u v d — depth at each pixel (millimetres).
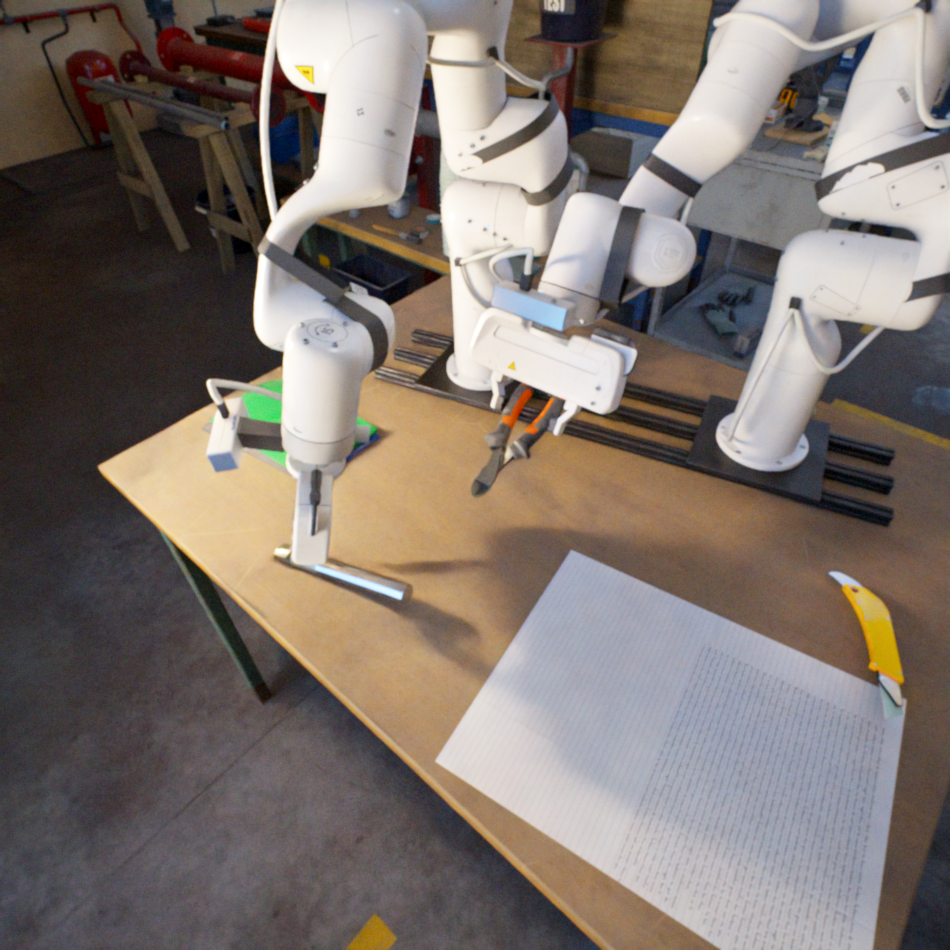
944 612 739
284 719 1465
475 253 891
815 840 571
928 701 662
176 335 2703
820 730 643
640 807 595
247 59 2850
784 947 516
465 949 1145
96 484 2049
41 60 4241
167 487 923
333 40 551
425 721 660
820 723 648
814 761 621
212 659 1581
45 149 4478
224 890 1221
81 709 1495
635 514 862
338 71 556
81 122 4569
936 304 676
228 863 1254
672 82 1900
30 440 2219
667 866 559
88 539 1879
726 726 648
